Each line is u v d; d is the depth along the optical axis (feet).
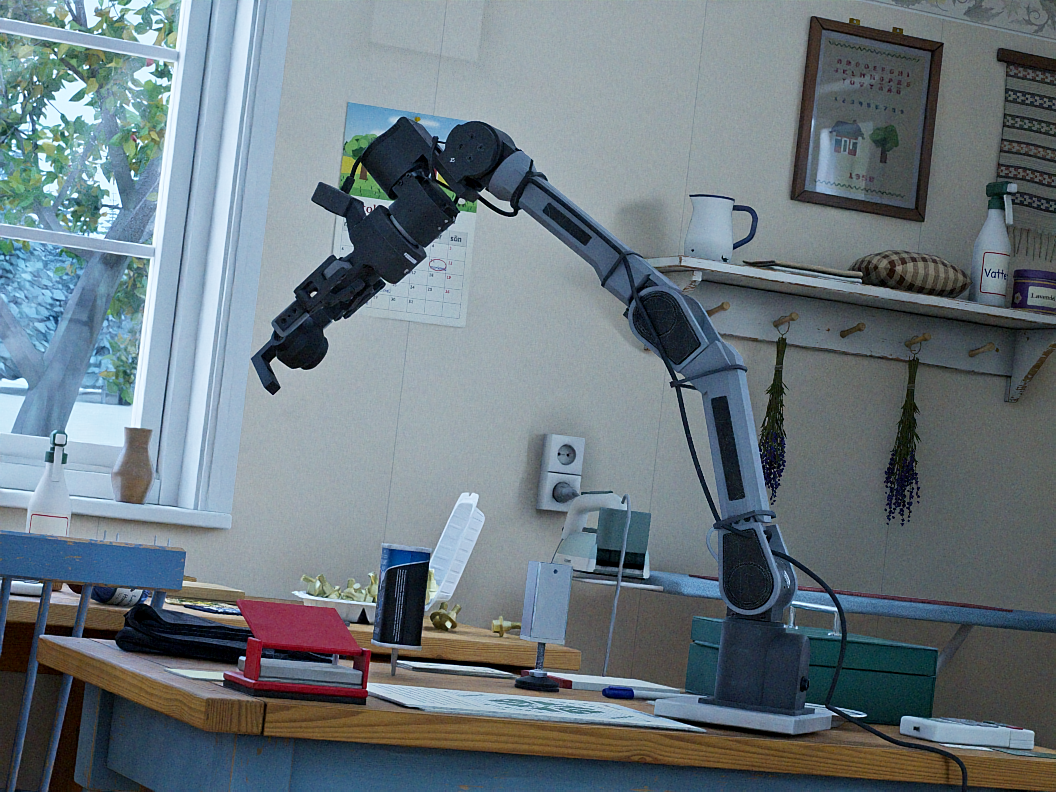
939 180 17.524
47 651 9.267
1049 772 8.830
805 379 17.119
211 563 15.488
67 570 12.305
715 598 15.247
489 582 16.217
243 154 15.513
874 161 17.285
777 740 8.418
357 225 9.303
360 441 15.863
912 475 17.166
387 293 15.919
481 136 9.139
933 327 17.442
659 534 16.694
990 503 17.712
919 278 16.800
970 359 17.563
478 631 14.431
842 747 8.500
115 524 15.250
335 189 9.330
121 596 12.912
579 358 16.454
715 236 16.289
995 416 17.722
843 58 17.182
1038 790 8.814
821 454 17.173
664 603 16.713
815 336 17.075
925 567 17.506
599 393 16.513
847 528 17.258
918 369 17.470
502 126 16.226
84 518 15.175
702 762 8.292
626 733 8.182
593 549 15.106
